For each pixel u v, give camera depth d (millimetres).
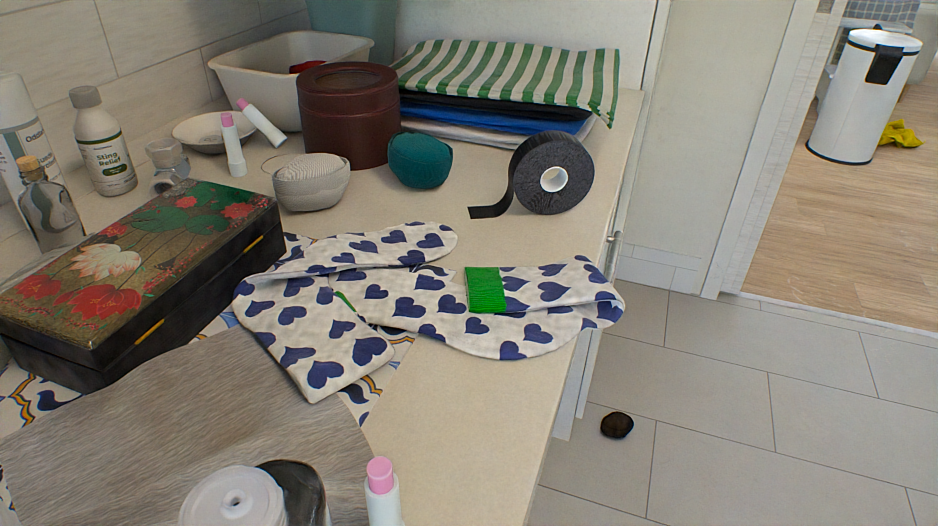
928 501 1316
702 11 1491
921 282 2026
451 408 385
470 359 423
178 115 812
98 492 326
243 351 422
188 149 722
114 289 385
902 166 2823
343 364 390
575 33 914
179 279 405
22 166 462
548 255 534
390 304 461
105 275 398
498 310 454
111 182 608
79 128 575
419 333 445
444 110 741
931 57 3369
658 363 1688
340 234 527
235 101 763
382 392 396
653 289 1980
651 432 1483
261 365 411
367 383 400
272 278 461
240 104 704
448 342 431
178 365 405
